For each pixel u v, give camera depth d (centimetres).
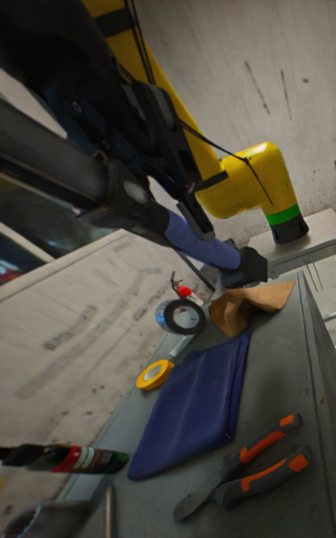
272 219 63.3
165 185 17.4
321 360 34.0
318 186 269.2
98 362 110.3
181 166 16.3
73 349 101.9
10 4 10.6
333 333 136.9
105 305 122.9
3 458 19.7
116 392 114.0
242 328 42.7
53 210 317.7
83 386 101.1
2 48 11.3
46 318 96.0
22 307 89.7
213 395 31.2
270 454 23.7
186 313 57.5
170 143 15.2
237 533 19.4
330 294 171.1
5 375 79.6
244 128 216.0
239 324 41.9
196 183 18.1
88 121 15.0
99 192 13.7
